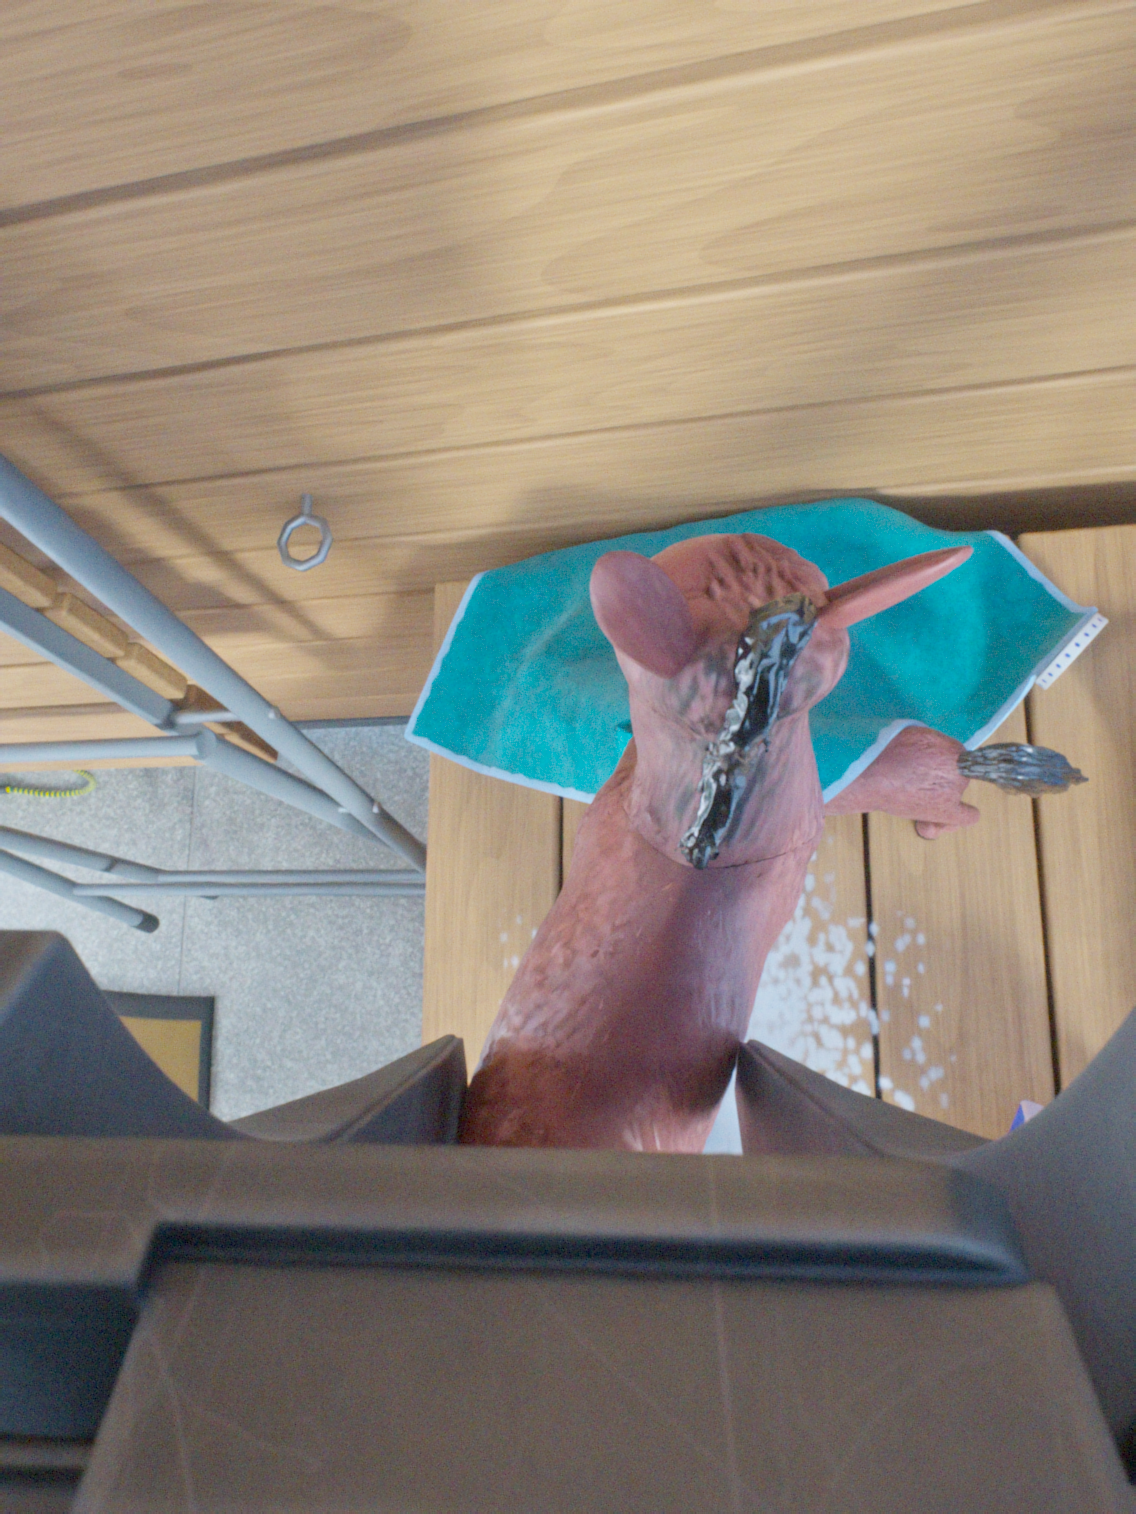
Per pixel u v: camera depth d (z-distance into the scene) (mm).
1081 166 304
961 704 487
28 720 636
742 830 132
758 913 145
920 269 352
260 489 533
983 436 468
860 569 513
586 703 450
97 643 522
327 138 296
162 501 549
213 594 701
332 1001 1143
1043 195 316
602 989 138
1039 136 292
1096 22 256
